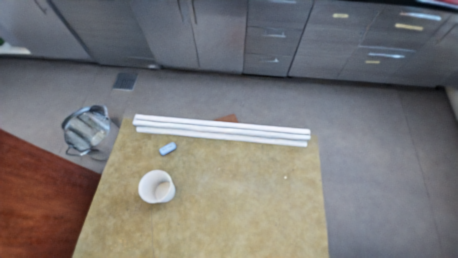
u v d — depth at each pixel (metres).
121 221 0.583
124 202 0.605
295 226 0.580
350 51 1.627
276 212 0.595
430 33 1.419
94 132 1.767
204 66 1.923
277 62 1.739
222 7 1.400
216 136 0.688
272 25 1.488
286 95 1.980
